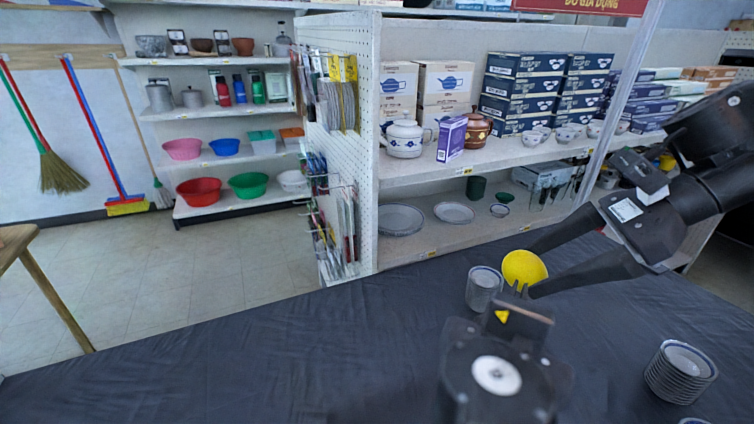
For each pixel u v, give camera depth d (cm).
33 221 255.6
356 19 74.2
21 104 221.7
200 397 62.5
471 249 106.8
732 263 239.8
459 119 100.2
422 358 70.9
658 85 149.6
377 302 85.2
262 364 68.8
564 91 128.1
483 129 110.0
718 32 180.1
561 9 134.5
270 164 304.6
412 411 61.0
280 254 238.0
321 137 132.3
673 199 33.3
